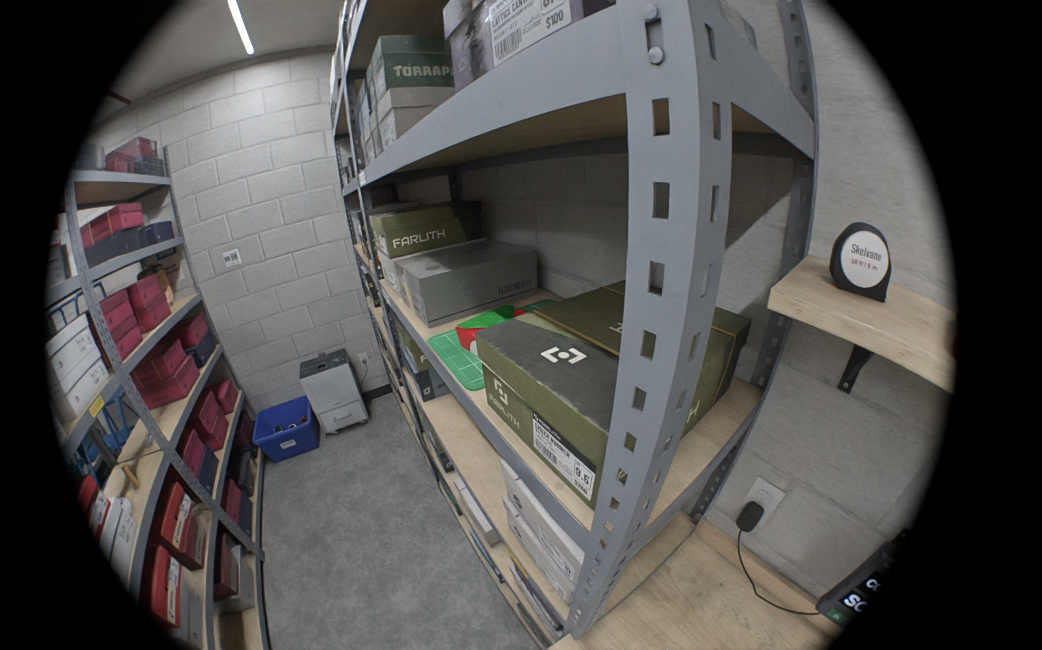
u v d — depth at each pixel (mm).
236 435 1780
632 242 151
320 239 2056
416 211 921
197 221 1523
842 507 300
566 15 149
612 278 701
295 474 1906
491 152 798
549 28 165
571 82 148
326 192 1964
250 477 1661
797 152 284
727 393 442
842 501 301
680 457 353
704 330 156
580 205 716
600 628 461
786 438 407
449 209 974
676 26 85
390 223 892
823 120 235
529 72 171
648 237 141
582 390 304
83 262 518
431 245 989
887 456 231
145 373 1062
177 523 756
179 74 1001
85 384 489
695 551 569
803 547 365
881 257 160
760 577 436
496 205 1051
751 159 355
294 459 2038
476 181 1121
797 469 388
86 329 539
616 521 231
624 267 660
